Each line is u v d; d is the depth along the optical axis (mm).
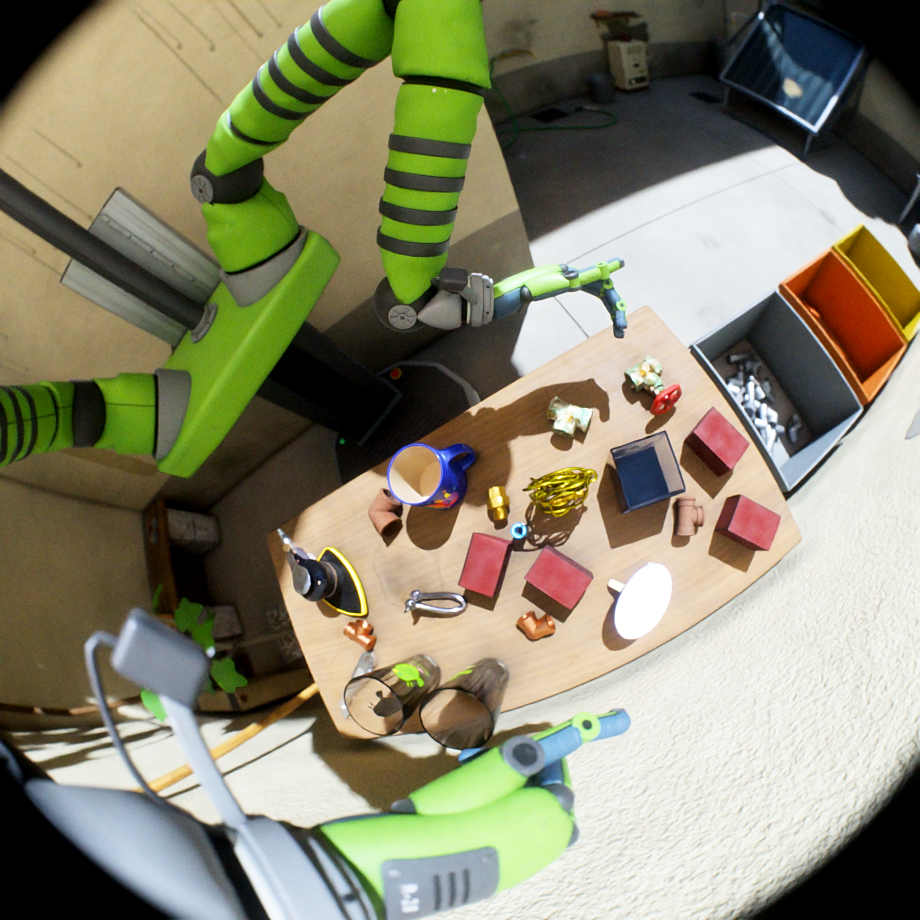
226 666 638
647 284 1348
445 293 367
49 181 242
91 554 1084
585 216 1565
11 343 426
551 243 1582
